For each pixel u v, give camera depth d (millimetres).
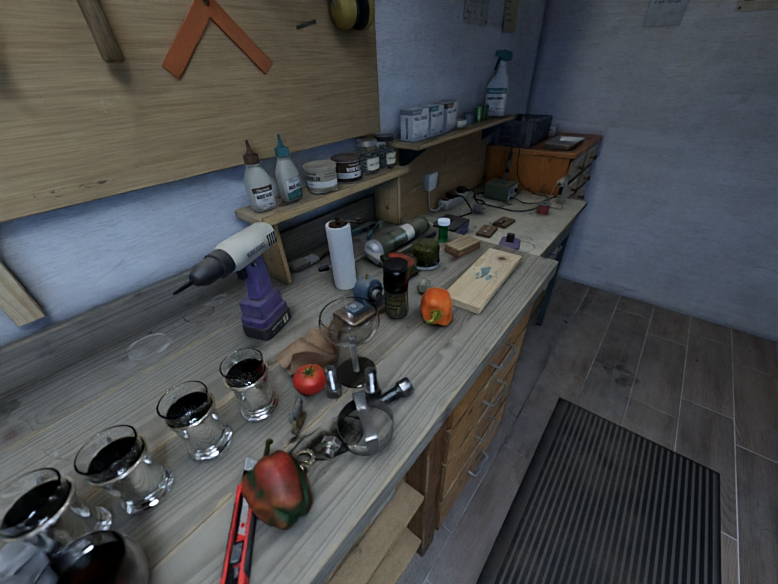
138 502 439
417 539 1031
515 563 1099
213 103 698
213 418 483
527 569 1084
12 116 498
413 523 1006
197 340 727
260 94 766
